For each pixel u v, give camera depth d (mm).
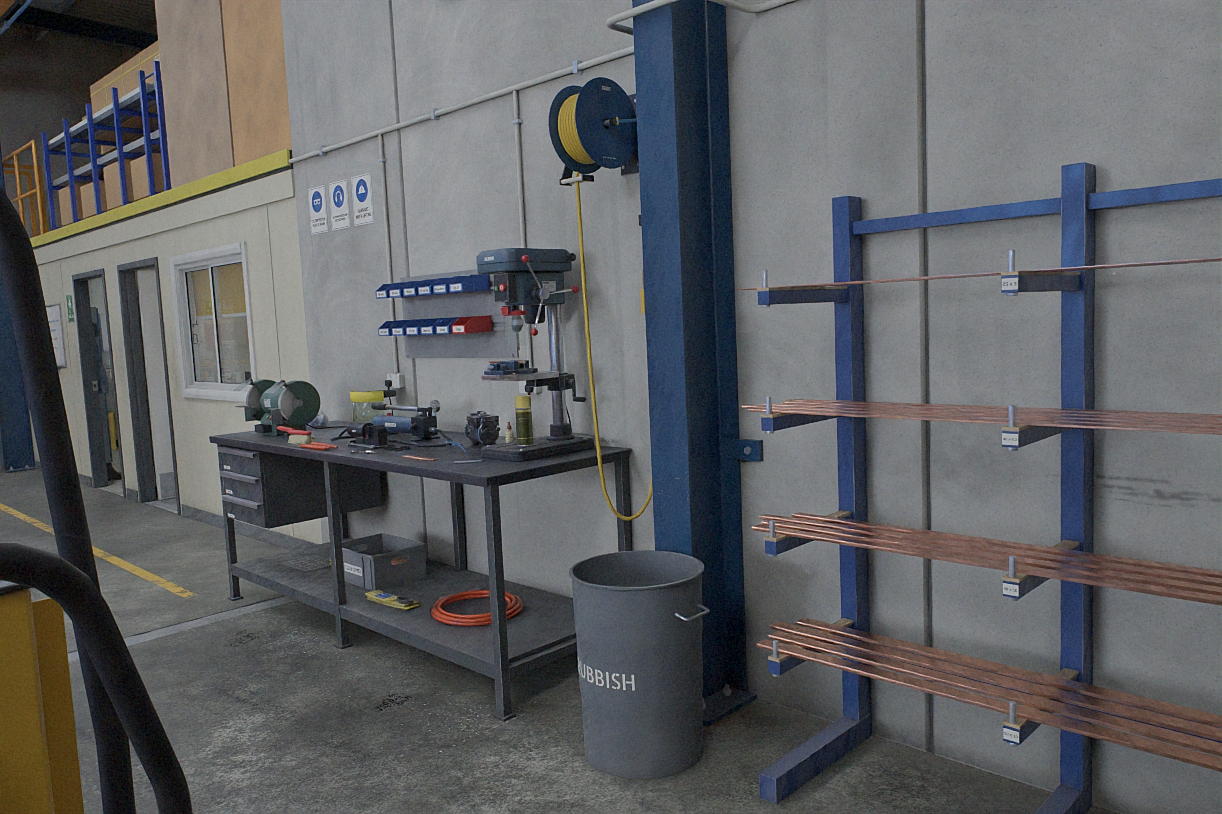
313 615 4587
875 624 2993
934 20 2657
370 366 5050
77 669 3985
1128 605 2448
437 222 4475
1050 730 2627
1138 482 2401
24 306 503
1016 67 2511
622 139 3412
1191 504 2320
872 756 2897
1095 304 2431
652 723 2803
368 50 4750
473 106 4189
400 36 4537
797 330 3090
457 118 4281
